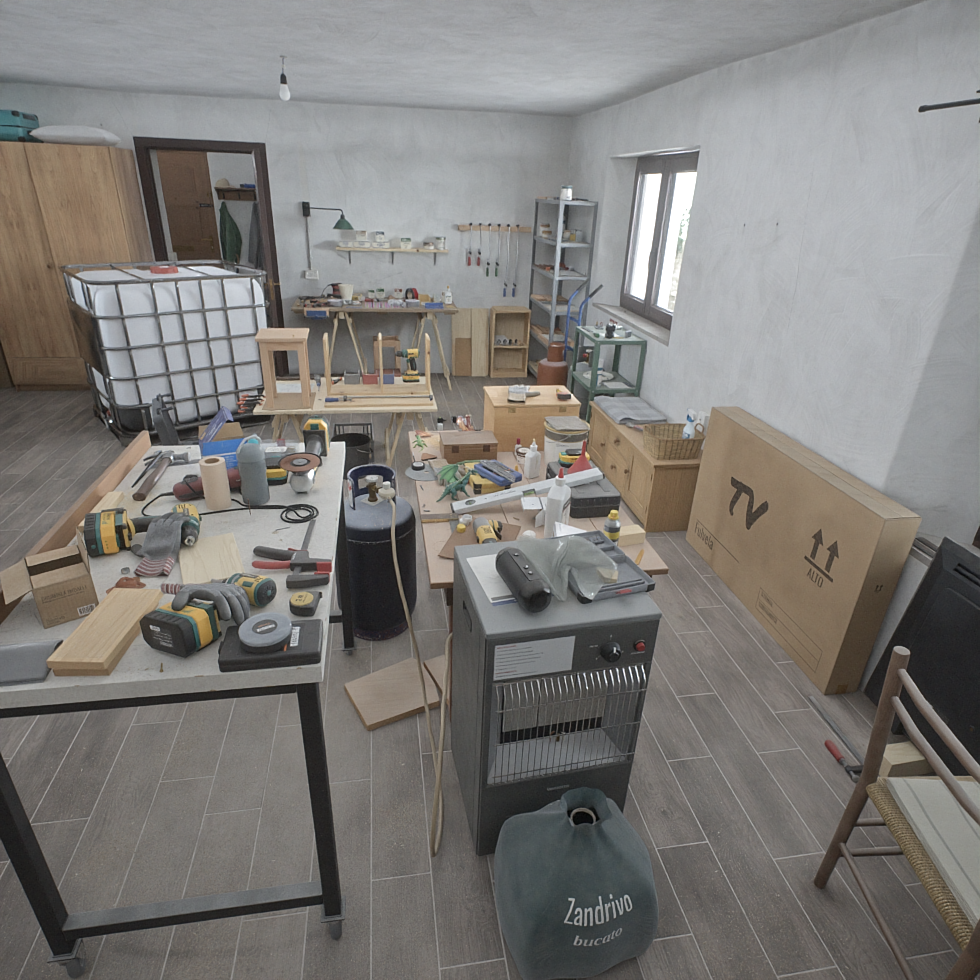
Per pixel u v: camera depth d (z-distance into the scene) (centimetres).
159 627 122.1
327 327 651.9
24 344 559.7
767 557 294.7
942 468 235.4
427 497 250.1
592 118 553.0
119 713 237.4
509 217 634.2
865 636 248.7
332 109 569.8
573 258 622.4
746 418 322.2
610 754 183.5
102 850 189.0
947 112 214.0
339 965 163.6
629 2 234.2
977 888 139.1
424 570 333.8
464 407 585.5
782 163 300.3
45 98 533.1
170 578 149.3
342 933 170.6
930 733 214.9
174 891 179.0
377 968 163.3
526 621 154.7
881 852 181.3
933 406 229.9
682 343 405.7
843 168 262.3
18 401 554.1
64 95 533.9
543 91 445.1
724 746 233.9
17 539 346.7
